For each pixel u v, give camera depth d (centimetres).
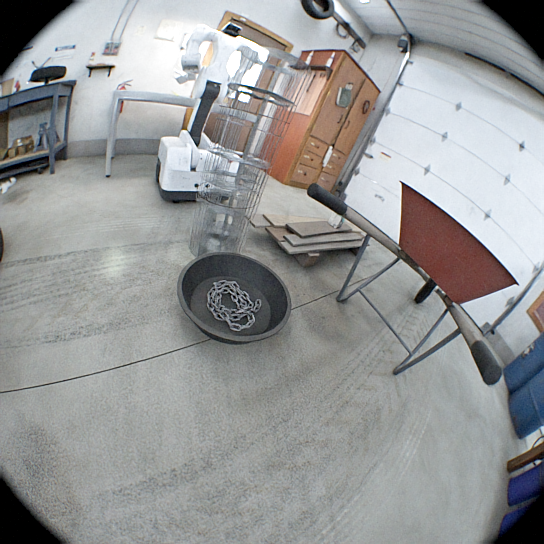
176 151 97.2
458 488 32.0
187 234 100.0
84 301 49.5
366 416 58.9
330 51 148.8
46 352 30.9
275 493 32.8
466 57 82.9
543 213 88.8
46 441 15.2
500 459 39.8
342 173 320.1
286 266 111.6
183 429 39.0
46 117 67.8
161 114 165.7
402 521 25.1
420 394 73.6
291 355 70.0
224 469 34.7
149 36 79.7
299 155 238.3
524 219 115.5
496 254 157.3
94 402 31.8
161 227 96.0
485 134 124.9
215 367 56.3
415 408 66.4
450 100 142.0
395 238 270.2
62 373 30.9
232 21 107.5
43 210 63.2
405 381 77.5
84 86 78.8
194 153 103.0
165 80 135.6
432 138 187.3
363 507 31.3
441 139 177.9
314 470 40.4
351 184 306.6
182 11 70.6
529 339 119.5
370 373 75.3
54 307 41.0
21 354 23.9
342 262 143.3
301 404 56.6
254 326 72.9
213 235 107.8
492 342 168.0
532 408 52.9
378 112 237.4
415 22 84.3
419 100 177.1
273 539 21.4
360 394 65.8
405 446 50.9
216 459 36.1
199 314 67.4
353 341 86.6
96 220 78.9
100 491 15.7
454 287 60.8
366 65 213.0
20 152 52.8
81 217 75.1
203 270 77.5
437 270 66.7
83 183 98.3
